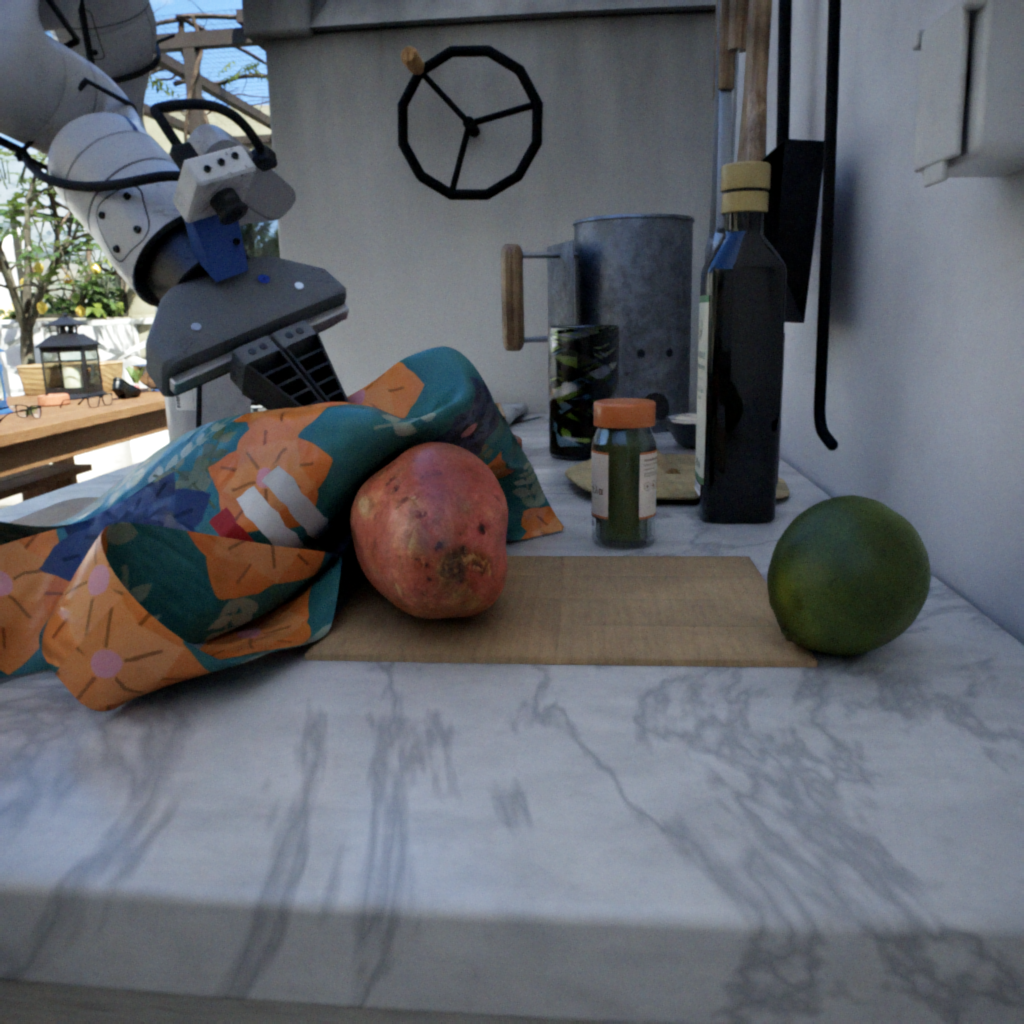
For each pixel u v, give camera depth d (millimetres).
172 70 6180
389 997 237
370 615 446
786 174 651
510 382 1376
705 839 255
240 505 417
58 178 487
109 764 305
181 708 349
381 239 1340
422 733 325
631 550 569
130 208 473
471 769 298
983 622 423
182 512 418
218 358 469
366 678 376
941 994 221
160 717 342
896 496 582
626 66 1247
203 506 418
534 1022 271
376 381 486
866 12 629
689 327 1129
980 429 454
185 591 396
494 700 352
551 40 1248
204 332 460
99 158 483
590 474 771
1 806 278
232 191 440
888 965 220
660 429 1119
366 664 391
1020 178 406
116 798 283
